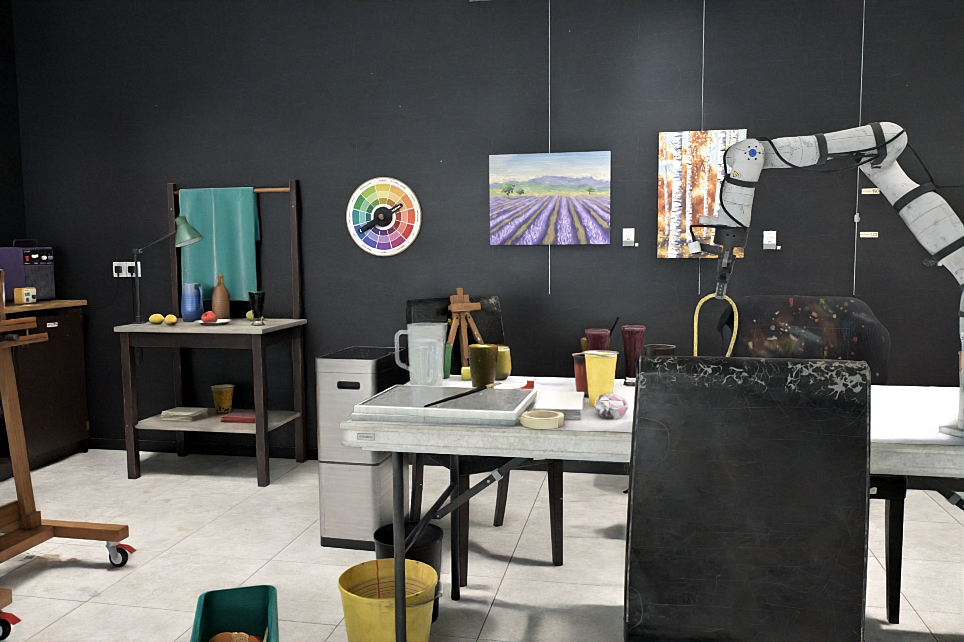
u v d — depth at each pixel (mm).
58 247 4603
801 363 1377
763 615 1487
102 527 2925
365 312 4255
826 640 1464
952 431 1756
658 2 3804
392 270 4202
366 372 3002
